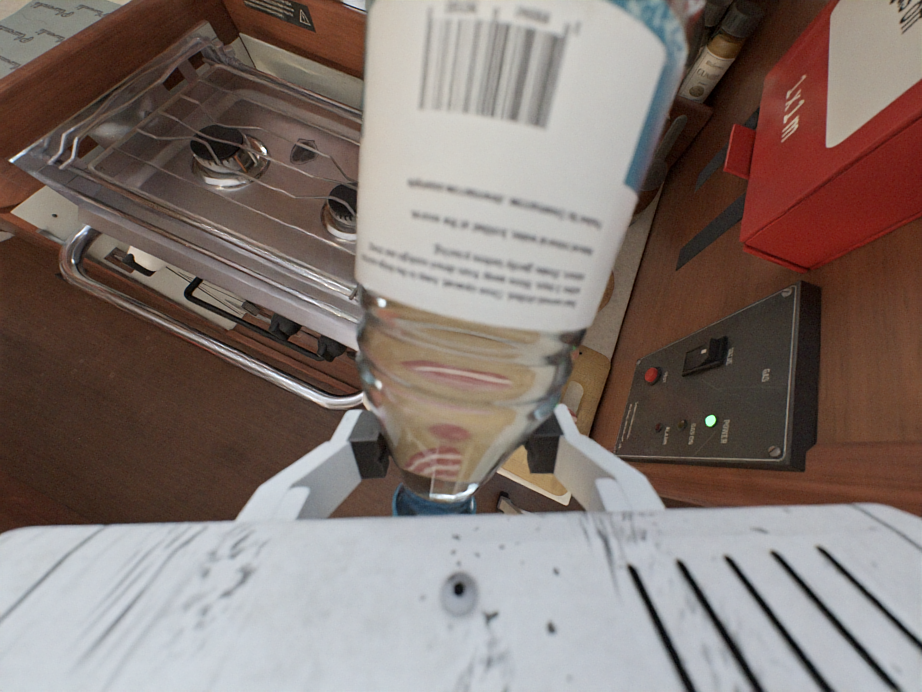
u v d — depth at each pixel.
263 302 0.439
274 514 0.069
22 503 0.934
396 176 0.050
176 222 0.465
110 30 0.449
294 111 0.565
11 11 0.469
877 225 0.140
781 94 0.196
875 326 0.130
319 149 0.541
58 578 0.052
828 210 0.142
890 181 0.125
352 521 0.060
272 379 0.437
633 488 0.073
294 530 0.059
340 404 0.431
